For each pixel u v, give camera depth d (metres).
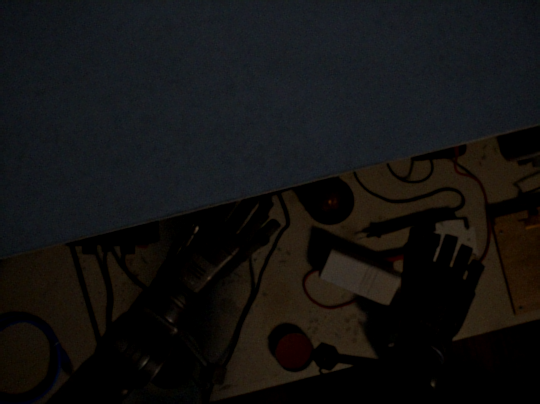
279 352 1.123
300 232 1.144
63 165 0.480
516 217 1.122
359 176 1.148
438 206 1.146
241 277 1.140
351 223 1.144
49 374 1.133
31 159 0.483
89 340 1.135
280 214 1.145
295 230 1.144
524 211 1.122
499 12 0.495
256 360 1.135
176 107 0.488
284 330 1.137
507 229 1.135
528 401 1.876
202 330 1.136
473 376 1.878
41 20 0.517
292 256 1.142
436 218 1.145
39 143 0.487
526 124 0.468
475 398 1.876
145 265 1.140
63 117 0.491
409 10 0.500
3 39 0.514
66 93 0.497
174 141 0.481
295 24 0.502
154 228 1.090
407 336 0.847
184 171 0.473
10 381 1.132
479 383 1.877
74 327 1.136
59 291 1.138
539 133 0.994
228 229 0.891
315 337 1.137
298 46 0.497
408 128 0.473
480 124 0.470
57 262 1.140
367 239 1.143
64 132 0.488
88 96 0.495
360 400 1.874
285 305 1.139
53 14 0.518
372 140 0.472
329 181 1.095
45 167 0.481
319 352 0.857
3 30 0.516
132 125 0.486
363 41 0.495
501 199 1.147
